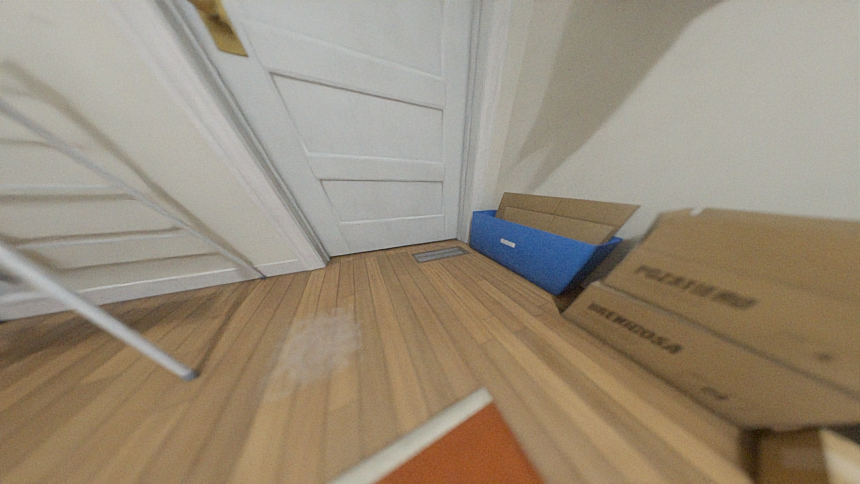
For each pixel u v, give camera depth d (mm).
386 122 650
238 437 271
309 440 270
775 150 311
